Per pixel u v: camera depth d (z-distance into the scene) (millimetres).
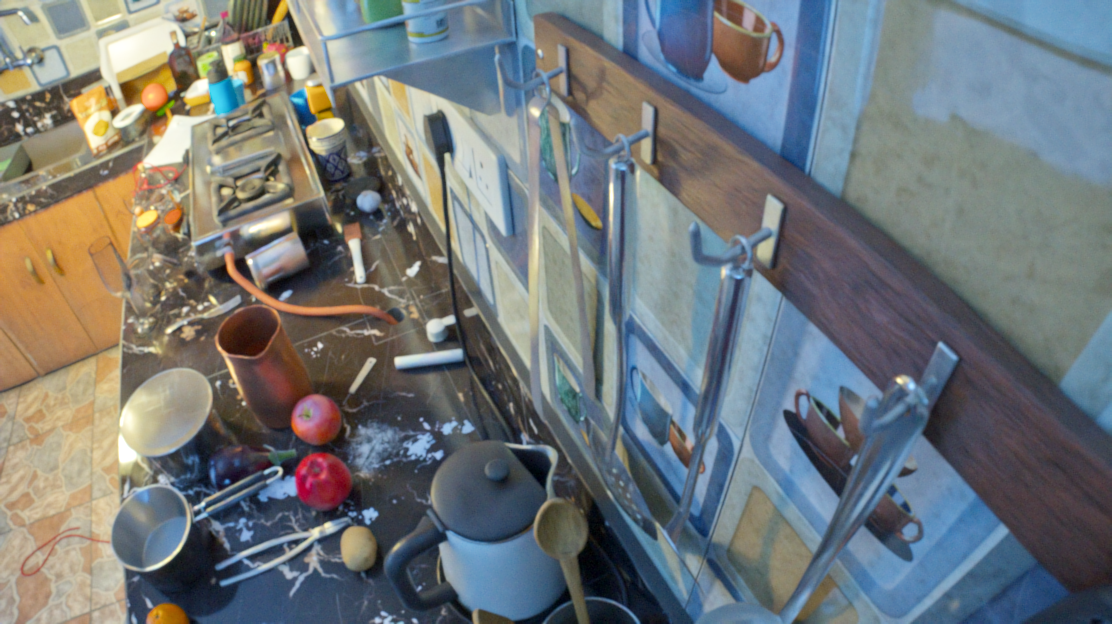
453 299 962
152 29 2091
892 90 197
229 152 1427
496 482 627
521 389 840
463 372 1029
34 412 1934
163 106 1968
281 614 728
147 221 1245
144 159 1681
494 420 958
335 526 823
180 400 872
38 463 1765
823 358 286
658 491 547
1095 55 125
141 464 898
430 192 1048
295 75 1965
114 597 1434
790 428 330
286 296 1183
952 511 227
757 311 324
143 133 1826
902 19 180
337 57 486
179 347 1094
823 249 238
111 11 1965
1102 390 150
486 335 931
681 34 300
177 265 1218
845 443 288
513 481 629
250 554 789
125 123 1730
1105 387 148
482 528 593
